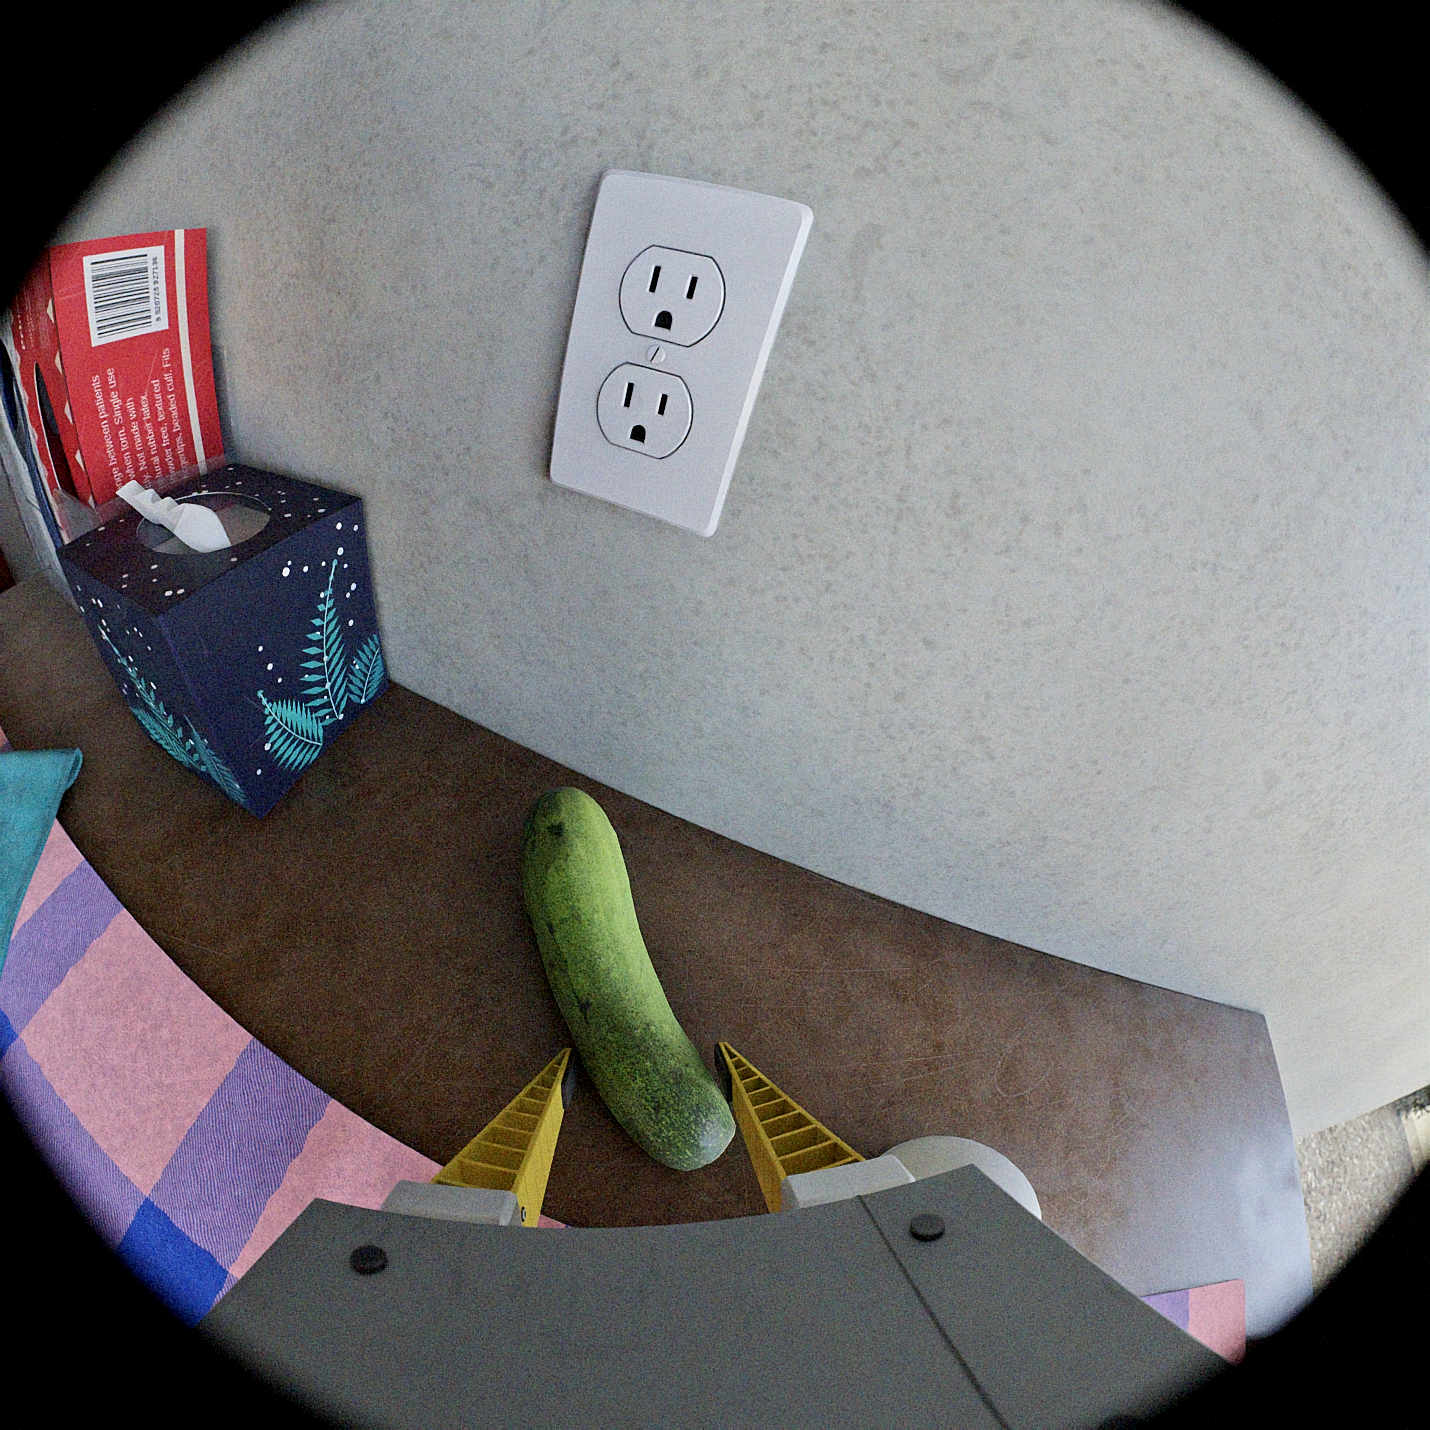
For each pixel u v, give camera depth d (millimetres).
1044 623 168
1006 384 128
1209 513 126
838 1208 70
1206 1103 208
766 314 131
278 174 118
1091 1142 188
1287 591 128
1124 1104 206
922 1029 226
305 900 184
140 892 148
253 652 173
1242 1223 144
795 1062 202
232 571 149
